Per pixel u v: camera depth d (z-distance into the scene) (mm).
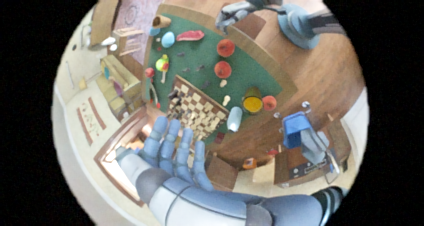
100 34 690
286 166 978
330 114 662
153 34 333
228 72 346
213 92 483
